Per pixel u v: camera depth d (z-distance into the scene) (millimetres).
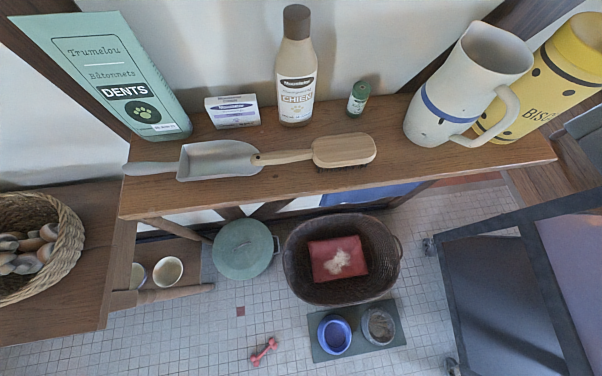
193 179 327
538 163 406
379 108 433
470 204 1461
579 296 639
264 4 269
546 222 724
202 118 409
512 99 253
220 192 354
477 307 1048
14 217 508
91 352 1088
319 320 1170
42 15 211
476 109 303
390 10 298
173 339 1120
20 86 317
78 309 456
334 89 415
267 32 300
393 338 1104
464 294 1068
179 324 1146
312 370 1090
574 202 603
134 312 1160
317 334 1139
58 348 1090
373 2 286
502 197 1488
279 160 345
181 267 1042
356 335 1150
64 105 357
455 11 313
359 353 1120
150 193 349
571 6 332
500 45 293
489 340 997
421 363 1116
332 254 1250
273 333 1144
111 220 529
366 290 1171
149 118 333
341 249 1256
